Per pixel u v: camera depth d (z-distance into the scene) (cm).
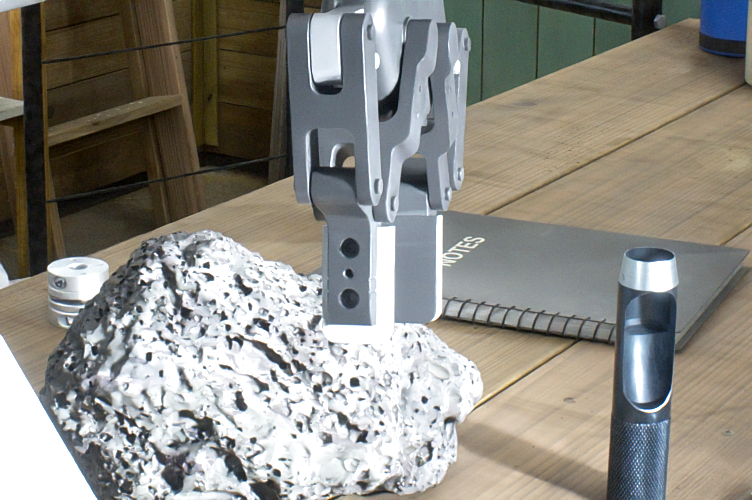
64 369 77.8
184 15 416.1
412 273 67.1
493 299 102.1
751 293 106.1
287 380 76.6
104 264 102.2
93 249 368.4
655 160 133.6
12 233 380.3
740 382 93.2
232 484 75.6
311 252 113.8
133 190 410.7
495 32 334.7
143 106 357.6
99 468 76.6
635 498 78.9
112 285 79.3
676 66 162.4
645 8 185.2
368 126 58.7
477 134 140.5
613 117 145.4
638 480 78.8
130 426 76.7
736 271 108.9
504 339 99.7
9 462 57.1
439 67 65.5
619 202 123.8
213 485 75.6
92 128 345.7
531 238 112.4
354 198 59.1
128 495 75.8
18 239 314.6
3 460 57.0
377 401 76.5
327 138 62.0
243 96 418.7
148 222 385.7
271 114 415.2
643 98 151.3
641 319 79.7
